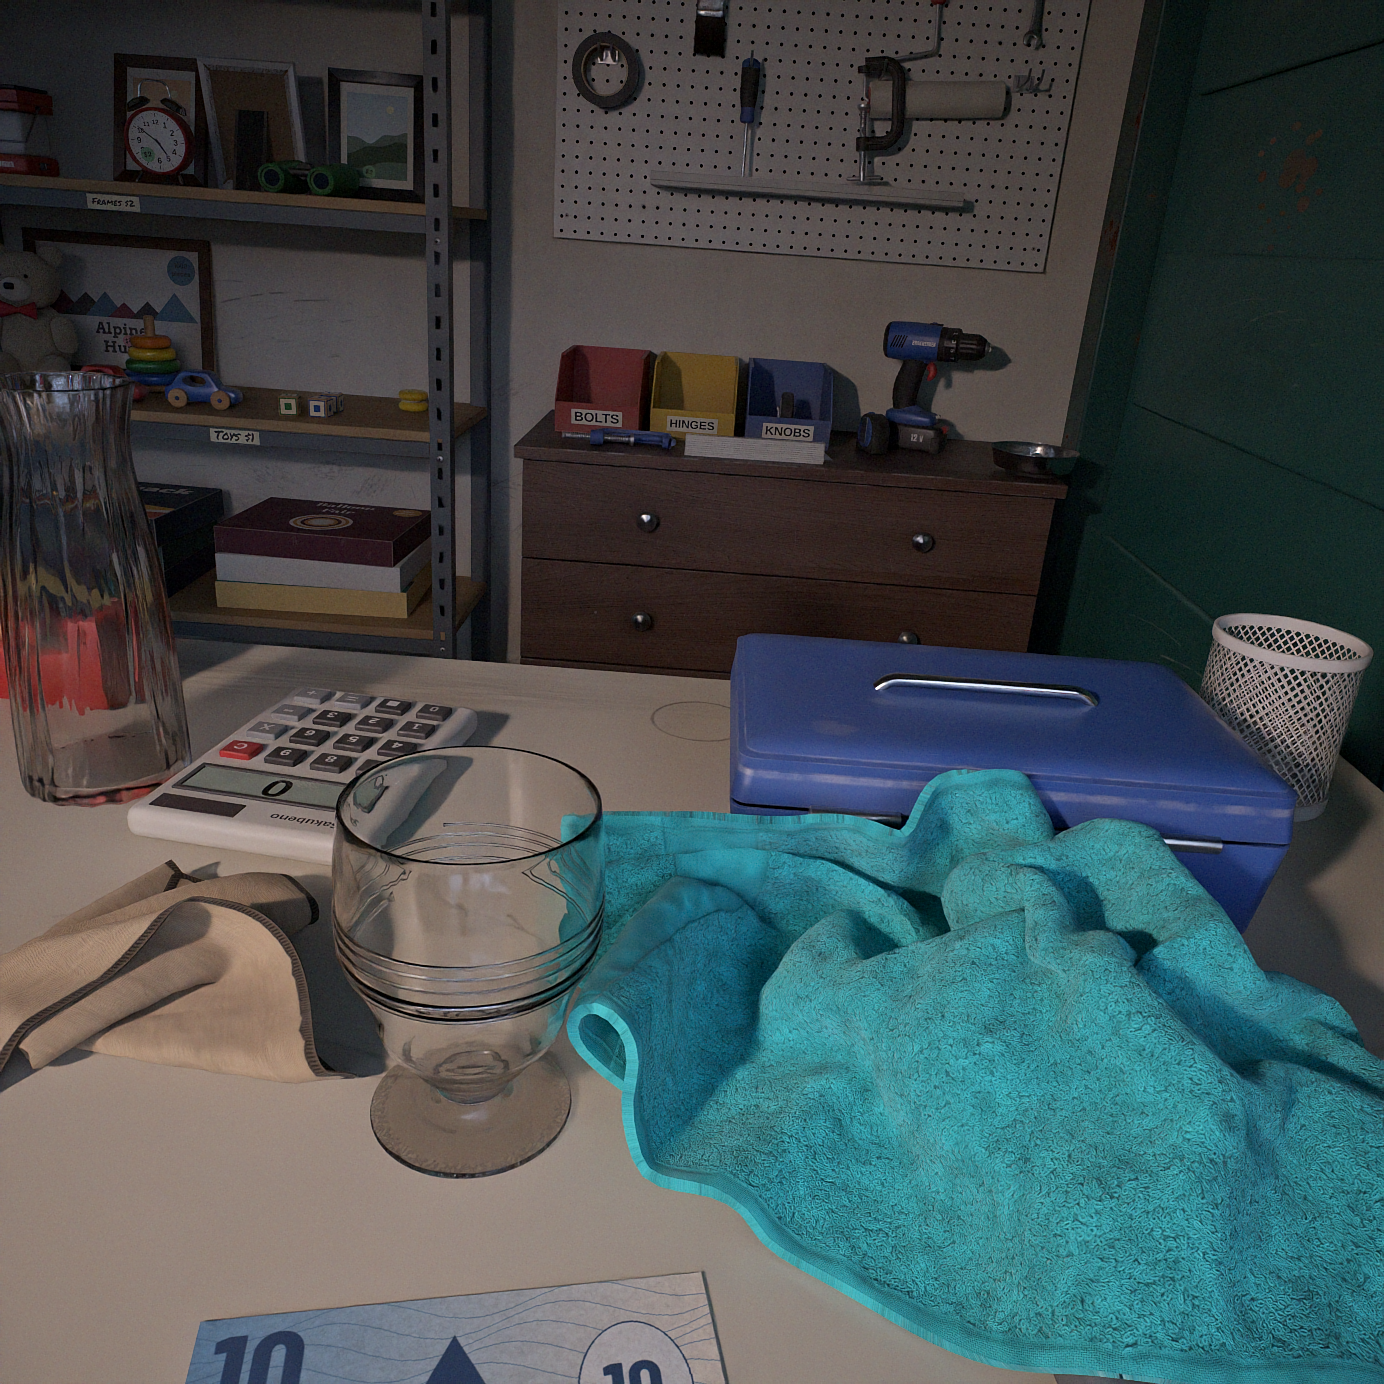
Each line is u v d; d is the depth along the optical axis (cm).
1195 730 54.3
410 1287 32.7
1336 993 49.3
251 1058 39.4
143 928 42.4
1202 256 179.7
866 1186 36.6
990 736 51.9
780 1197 35.4
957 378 222.6
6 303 205.9
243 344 225.3
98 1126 37.6
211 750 59.8
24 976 41.4
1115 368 211.2
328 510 224.4
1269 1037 40.2
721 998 45.2
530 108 207.7
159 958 42.7
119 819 56.0
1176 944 38.8
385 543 207.0
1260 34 165.1
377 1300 32.3
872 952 45.1
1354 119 140.6
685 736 69.8
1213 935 38.9
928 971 39.8
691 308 219.6
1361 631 130.8
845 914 46.6
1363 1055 38.5
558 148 207.9
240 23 204.4
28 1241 33.3
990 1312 31.8
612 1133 38.8
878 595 197.0
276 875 49.7
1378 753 125.7
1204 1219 30.6
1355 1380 28.7
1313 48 149.3
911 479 188.2
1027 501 190.0
